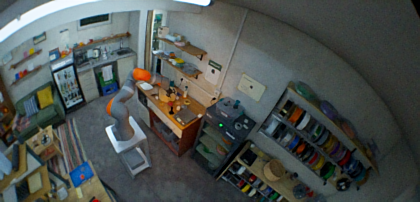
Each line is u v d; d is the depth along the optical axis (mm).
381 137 569
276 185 1375
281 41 1073
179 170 2124
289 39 1014
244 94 1604
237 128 1450
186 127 1753
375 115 610
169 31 1945
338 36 299
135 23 2487
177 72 2228
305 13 319
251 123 1587
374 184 507
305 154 1155
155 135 2496
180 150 2095
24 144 299
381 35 64
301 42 951
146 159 1960
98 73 2619
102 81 2594
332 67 840
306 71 1034
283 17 699
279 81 1262
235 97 1707
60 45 1570
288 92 1241
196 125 1980
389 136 476
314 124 1103
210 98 1992
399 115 214
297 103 1216
